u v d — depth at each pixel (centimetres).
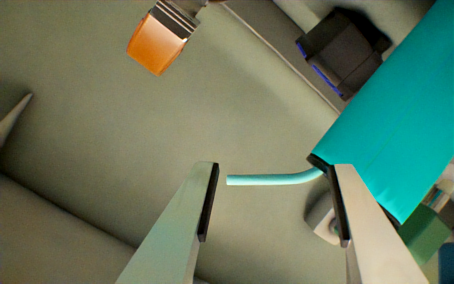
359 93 21.1
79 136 46.8
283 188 58.3
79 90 44.7
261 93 51.6
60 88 43.9
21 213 41.1
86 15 41.7
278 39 47.7
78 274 39.3
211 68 48.4
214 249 59.1
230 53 48.3
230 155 53.7
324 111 55.4
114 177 50.1
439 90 17.0
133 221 53.4
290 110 53.7
